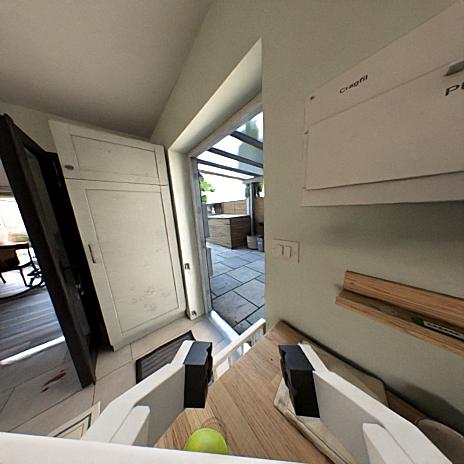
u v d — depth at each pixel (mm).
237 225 3759
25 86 788
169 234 1184
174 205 1174
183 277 1327
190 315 1363
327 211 335
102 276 940
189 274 1302
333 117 224
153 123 1159
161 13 519
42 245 696
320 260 366
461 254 211
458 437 209
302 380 53
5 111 898
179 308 1317
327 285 363
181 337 1178
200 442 206
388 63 180
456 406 239
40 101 894
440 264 227
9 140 607
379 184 204
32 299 1818
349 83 210
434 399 256
